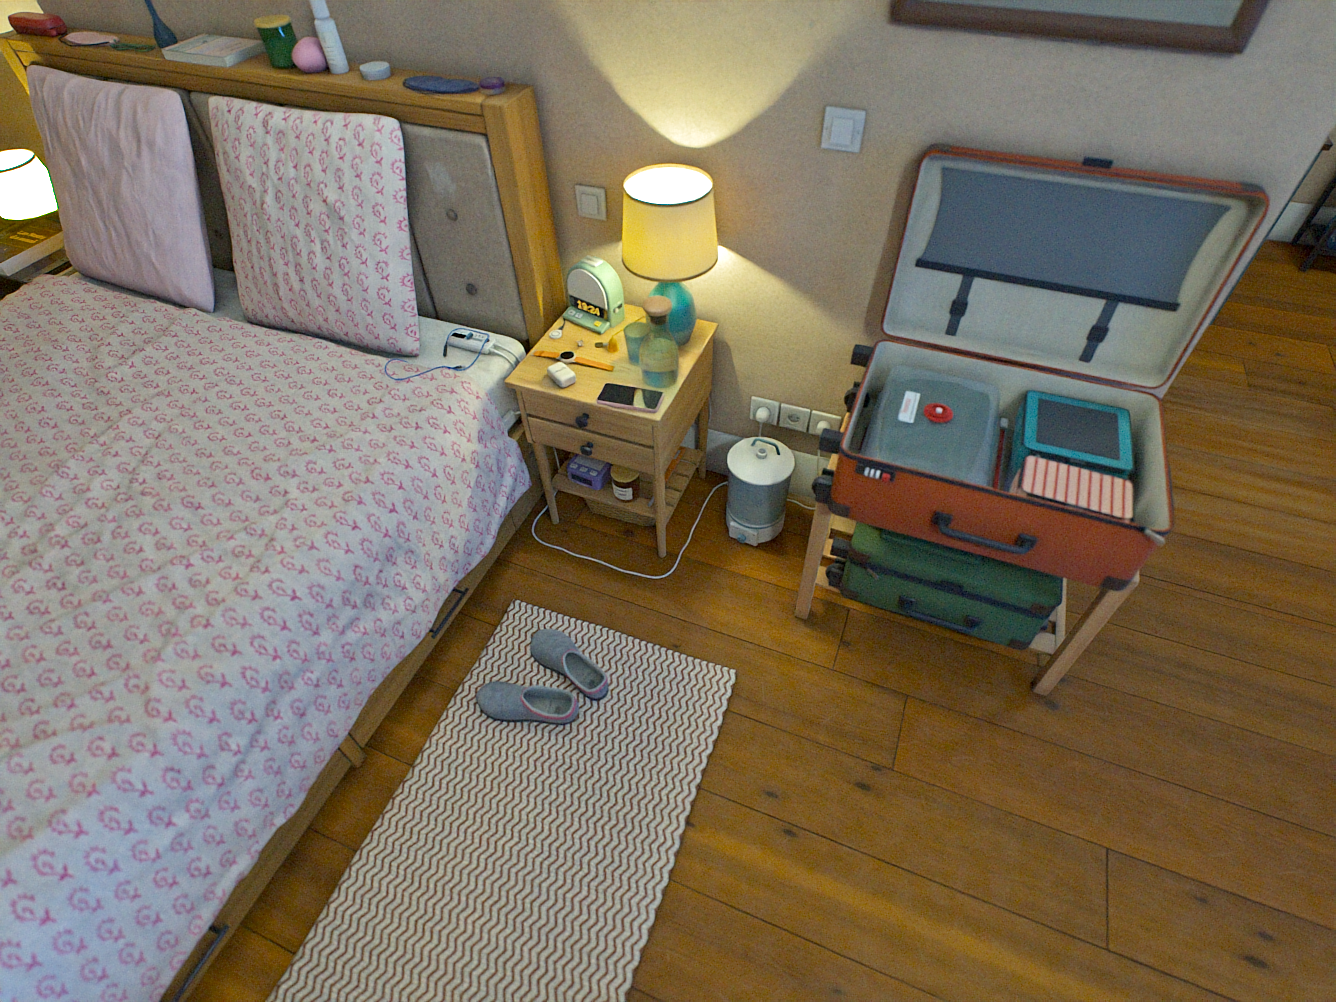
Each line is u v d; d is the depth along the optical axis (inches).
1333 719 68.10
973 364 63.51
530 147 66.31
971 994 54.14
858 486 57.35
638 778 65.47
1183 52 46.76
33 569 55.17
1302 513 85.36
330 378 71.07
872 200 61.03
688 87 60.24
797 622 76.61
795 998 54.21
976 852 60.85
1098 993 54.02
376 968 55.89
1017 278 59.37
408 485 63.54
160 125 73.20
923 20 49.90
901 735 67.93
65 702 48.18
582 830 62.51
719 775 65.73
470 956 56.30
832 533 84.81
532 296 75.06
